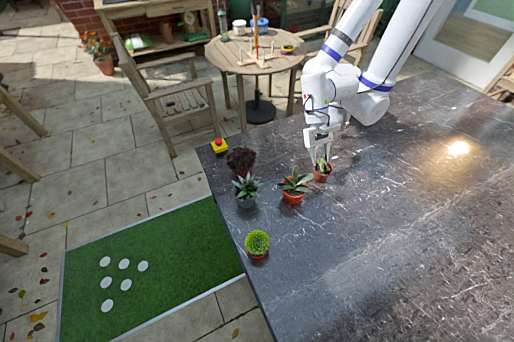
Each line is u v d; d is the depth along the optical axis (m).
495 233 0.901
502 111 1.379
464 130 1.276
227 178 1.075
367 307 0.744
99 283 1.467
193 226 1.713
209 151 1.184
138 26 3.112
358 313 0.734
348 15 0.876
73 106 2.667
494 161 1.133
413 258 0.841
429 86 1.556
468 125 1.302
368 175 1.082
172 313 1.366
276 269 0.820
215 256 1.574
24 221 1.749
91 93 2.834
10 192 1.916
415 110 1.392
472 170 1.098
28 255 1.587
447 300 0.756
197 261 1.553
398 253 0.853
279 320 0.723
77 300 1.407
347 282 0.792
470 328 0.710
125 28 3.066
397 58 0.897
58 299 1.412
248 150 0.995
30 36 3.906
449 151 1.177
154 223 1.729
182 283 1.466
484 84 2.801
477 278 0.799
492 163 1.125
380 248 0.865
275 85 2.916
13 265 1.546
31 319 1.350
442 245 0.871
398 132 1.269
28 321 1.347
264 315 1.174
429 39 3.160
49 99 2.755
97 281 1.474
